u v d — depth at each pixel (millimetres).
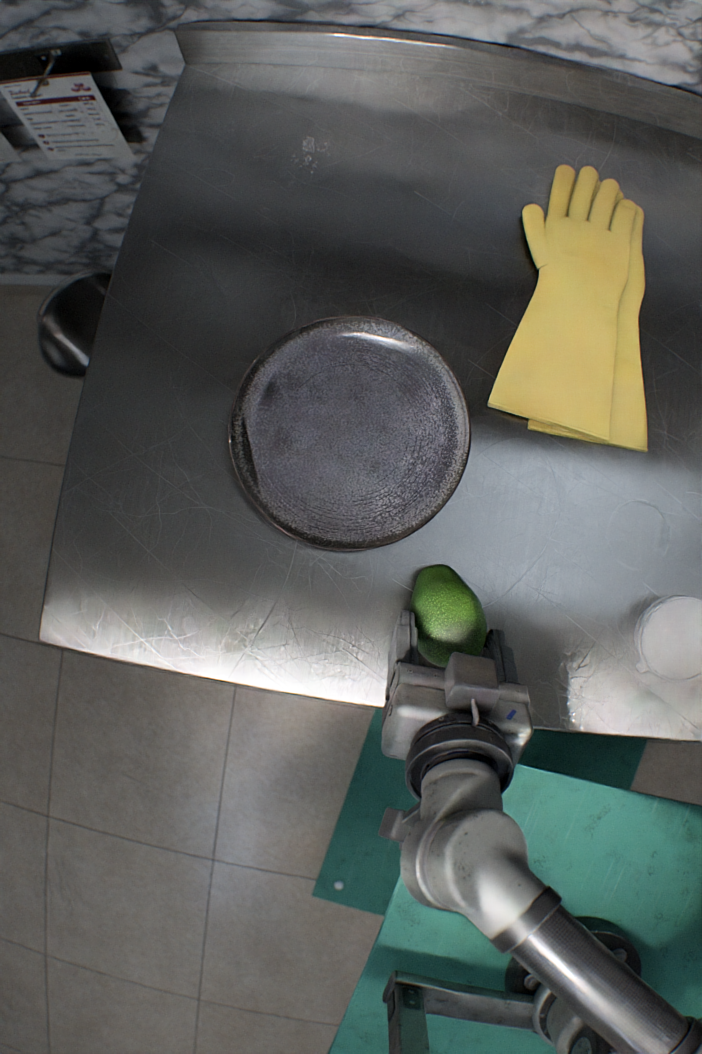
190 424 648
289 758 1496
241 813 1486
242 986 1441
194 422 648
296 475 633
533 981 689
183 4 610
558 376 628
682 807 758
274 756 1497
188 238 667
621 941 700
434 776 412
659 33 545
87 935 1458
